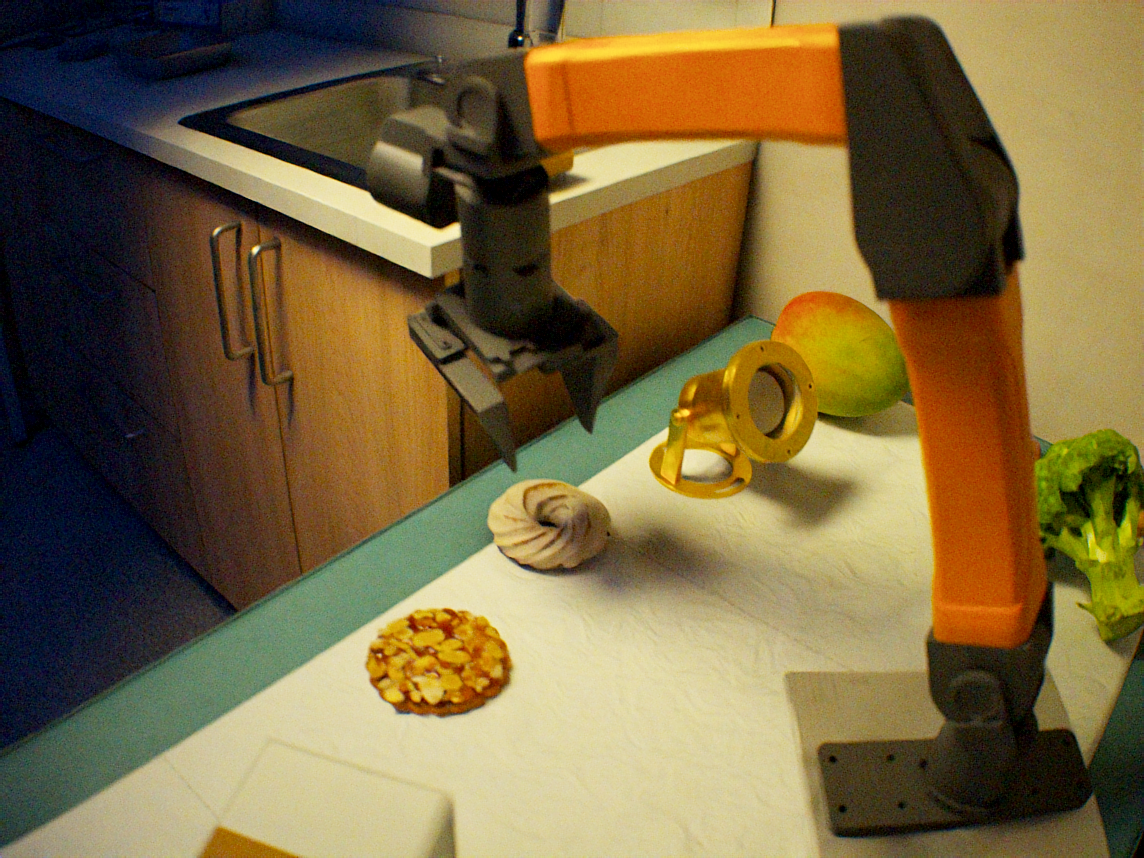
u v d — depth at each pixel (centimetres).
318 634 67.3
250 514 128.9
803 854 53.5
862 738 60.2
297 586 71.6
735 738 61.4
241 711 60.4
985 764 50.8
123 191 119.5
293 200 87.6
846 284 111.3
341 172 90.4
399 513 100.9
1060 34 81.3
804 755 59.0
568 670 66.1
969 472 45.1
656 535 79.1
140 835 50.6
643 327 108.5
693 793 57.5
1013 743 48.3
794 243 113.9
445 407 87.8
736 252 118.7
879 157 39.0
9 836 47.3
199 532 147.0
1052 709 61.8
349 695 62.7
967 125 41.8
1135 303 87.5
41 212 148.5
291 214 88.7
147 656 151.4
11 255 172.2
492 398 62.1
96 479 191.3
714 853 53.6
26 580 162.8
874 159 39.2
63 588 162.5
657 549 77.6
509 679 65.0
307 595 70.6
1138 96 78.0
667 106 46.3
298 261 95.2
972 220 37.7
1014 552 45.3
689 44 44.3
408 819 44.0
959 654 48.7
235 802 43.7
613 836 54.5
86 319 148.6
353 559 74.4
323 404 102.8
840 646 69.0
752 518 81.6
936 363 43.5
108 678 145.9
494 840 53.8
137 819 51.6
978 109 42.1
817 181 108.4
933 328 42.3
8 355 202.5
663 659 67.4
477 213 55.7
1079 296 91.9
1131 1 73.1
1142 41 74.6
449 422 88.9
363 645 66.7
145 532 178.5
